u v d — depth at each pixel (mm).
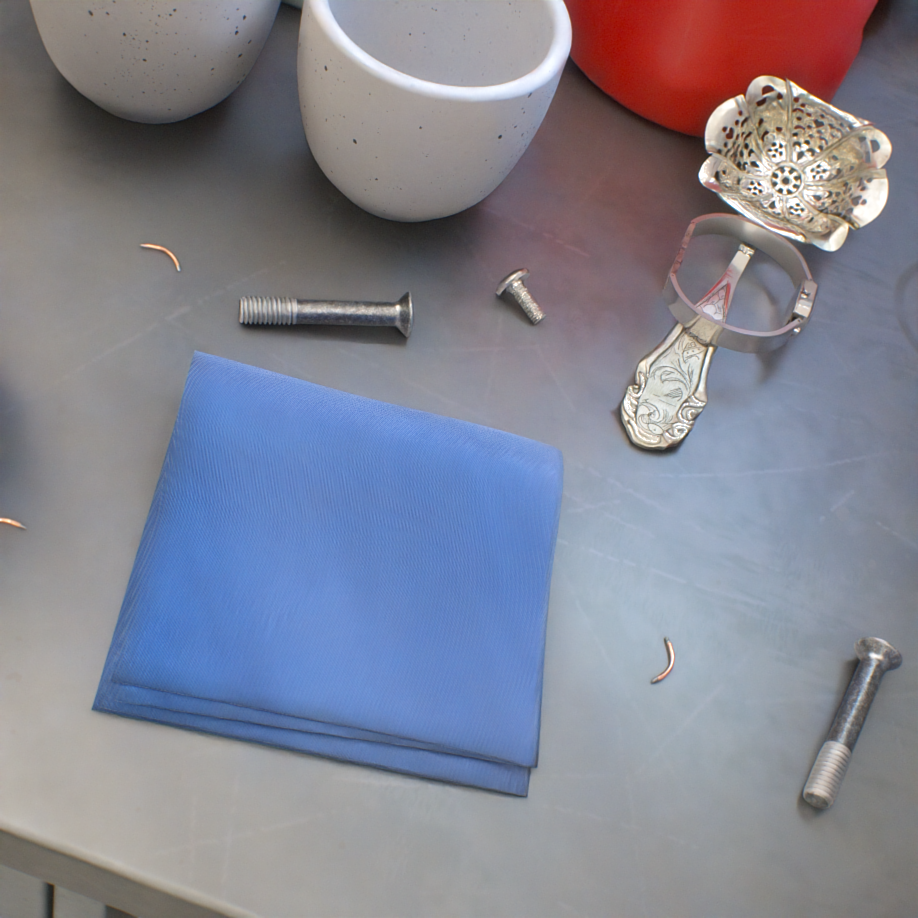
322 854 409
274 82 579
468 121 488
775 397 543
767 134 603
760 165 604
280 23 599
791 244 565
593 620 471
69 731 413
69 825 398
